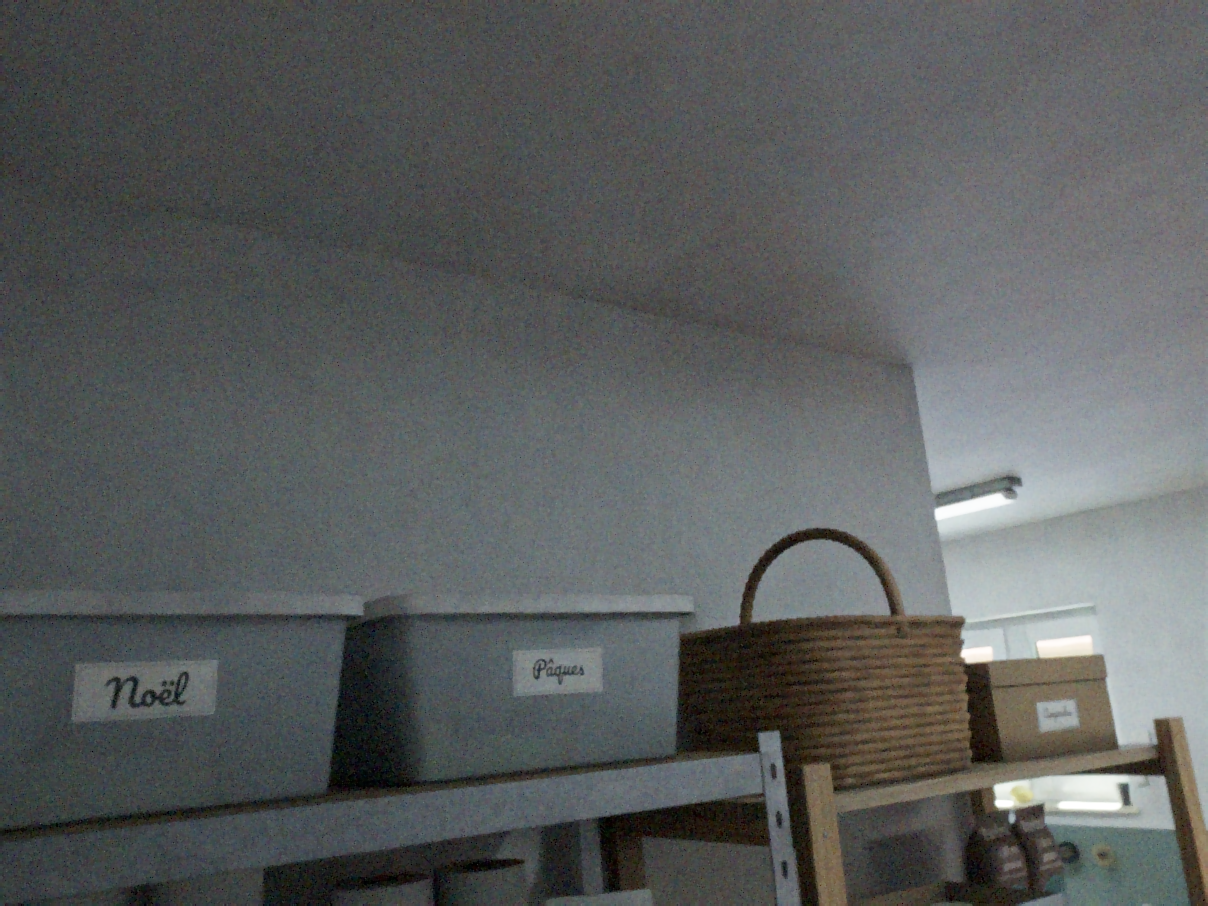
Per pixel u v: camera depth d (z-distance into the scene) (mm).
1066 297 1822
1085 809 4056
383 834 835
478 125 1161
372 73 1055
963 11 1030
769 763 1096
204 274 1301
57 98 1056
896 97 1170
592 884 1344
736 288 1671
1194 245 1641
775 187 1353
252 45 999
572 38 1025
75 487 1151
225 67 1028
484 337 1532
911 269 1649
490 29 1002
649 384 1704
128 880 721
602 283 1611
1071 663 1617
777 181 1338
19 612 769
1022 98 1191
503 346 1548
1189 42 1109
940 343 2013
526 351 1571
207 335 1284
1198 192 1460
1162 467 3401
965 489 3472
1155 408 2635
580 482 1569
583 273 1570
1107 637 4065
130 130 1120
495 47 1029
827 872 1105
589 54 1052
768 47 1063
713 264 1574
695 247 1511
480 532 1443
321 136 1159
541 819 922
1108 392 2452
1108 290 1804
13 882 682
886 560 1949
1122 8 1044
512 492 1492
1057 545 4272
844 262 1603
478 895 1097
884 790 1232
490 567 1439
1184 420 2785
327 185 1263
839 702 1264
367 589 1324
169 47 992
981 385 2315
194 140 1148
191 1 934
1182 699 3814
